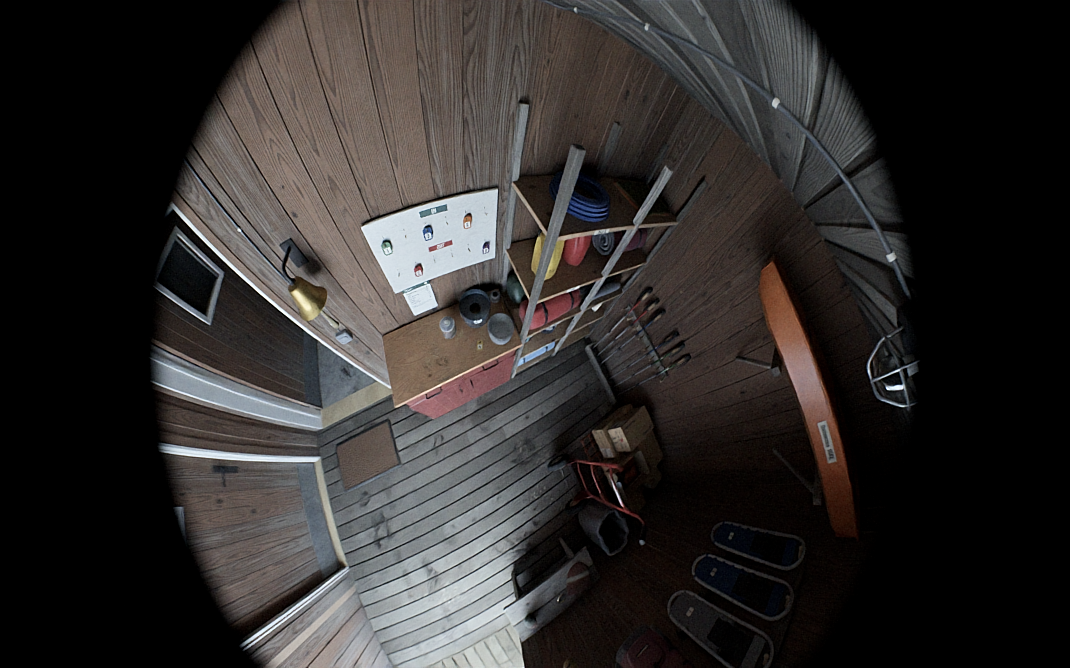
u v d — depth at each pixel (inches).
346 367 69.17
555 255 38.78
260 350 34.67
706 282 43.37
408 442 66.84
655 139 36.35
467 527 61.60
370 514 53.37
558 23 14.13
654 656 17.40
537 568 60.40
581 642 32.55
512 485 70.47
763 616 13.08
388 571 47.62
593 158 36.00
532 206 29.30
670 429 68.82
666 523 54.89
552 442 79.80
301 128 10.09
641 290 64.74
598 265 49.85
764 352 33.26
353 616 33.36
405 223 27.30
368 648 30.15
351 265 26.85
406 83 13.76
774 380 31.82
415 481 62.57
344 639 25.49
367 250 27.05
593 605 41.97
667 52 11.81
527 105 21.43
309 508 41.24
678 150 36.66
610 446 73.75
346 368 69.04
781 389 30.39
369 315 37.74
